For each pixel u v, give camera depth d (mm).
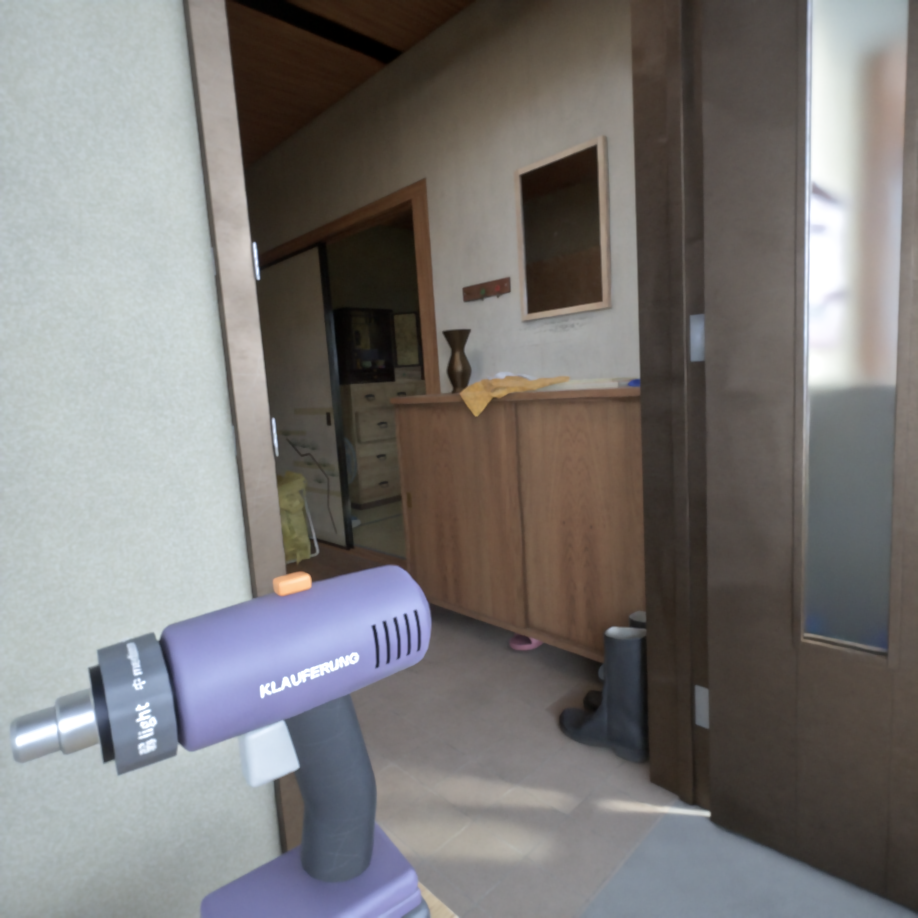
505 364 2394
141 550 463
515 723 1666
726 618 1161
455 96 2390
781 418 1045
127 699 223
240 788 530
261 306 3943
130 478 455
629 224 1921
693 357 1174
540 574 1941
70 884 439
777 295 1022
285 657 254
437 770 1487
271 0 2169
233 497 513
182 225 472
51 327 414
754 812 1179
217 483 502
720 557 1151
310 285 3458
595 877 1140
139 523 461
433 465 2229
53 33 407
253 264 503
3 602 403
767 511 1082
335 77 2734
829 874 1112
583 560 1805
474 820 1309
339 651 267
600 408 1686
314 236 3290
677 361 1189
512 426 1912
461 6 2279
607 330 2033
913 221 885
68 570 429
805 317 997
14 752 215
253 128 3199
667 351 1213
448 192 2493
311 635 263
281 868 308
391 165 2734
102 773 451
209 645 244
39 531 415
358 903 284
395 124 2675
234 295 492
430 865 1195
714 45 1032
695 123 1111
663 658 1320
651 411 1258
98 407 437
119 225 441
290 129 3242
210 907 288
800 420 1023
